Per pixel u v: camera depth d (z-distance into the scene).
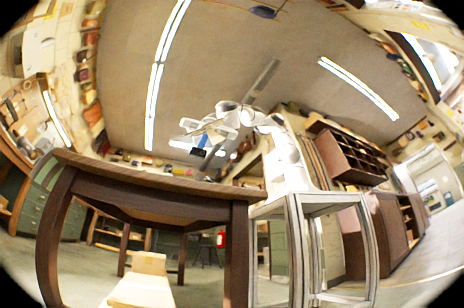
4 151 0.352
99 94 2.141
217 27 1.374
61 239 1.032
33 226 0.567
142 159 3.680
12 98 0.432
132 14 1.001
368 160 1.820
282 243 1.293
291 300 0.223
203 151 0.635
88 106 2.016
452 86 0.990
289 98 2.366
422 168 4.288
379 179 1.572
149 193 0.394
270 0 0.974
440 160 3.408
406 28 0.386
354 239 0.882
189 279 1.087
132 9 0.921
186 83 2.146
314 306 0.352
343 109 2.463
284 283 0.948
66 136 1.530
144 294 0.290
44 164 0.264
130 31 1.252
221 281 1.107
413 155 2.375
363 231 0.442
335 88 2.101
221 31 1.430
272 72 1.772
